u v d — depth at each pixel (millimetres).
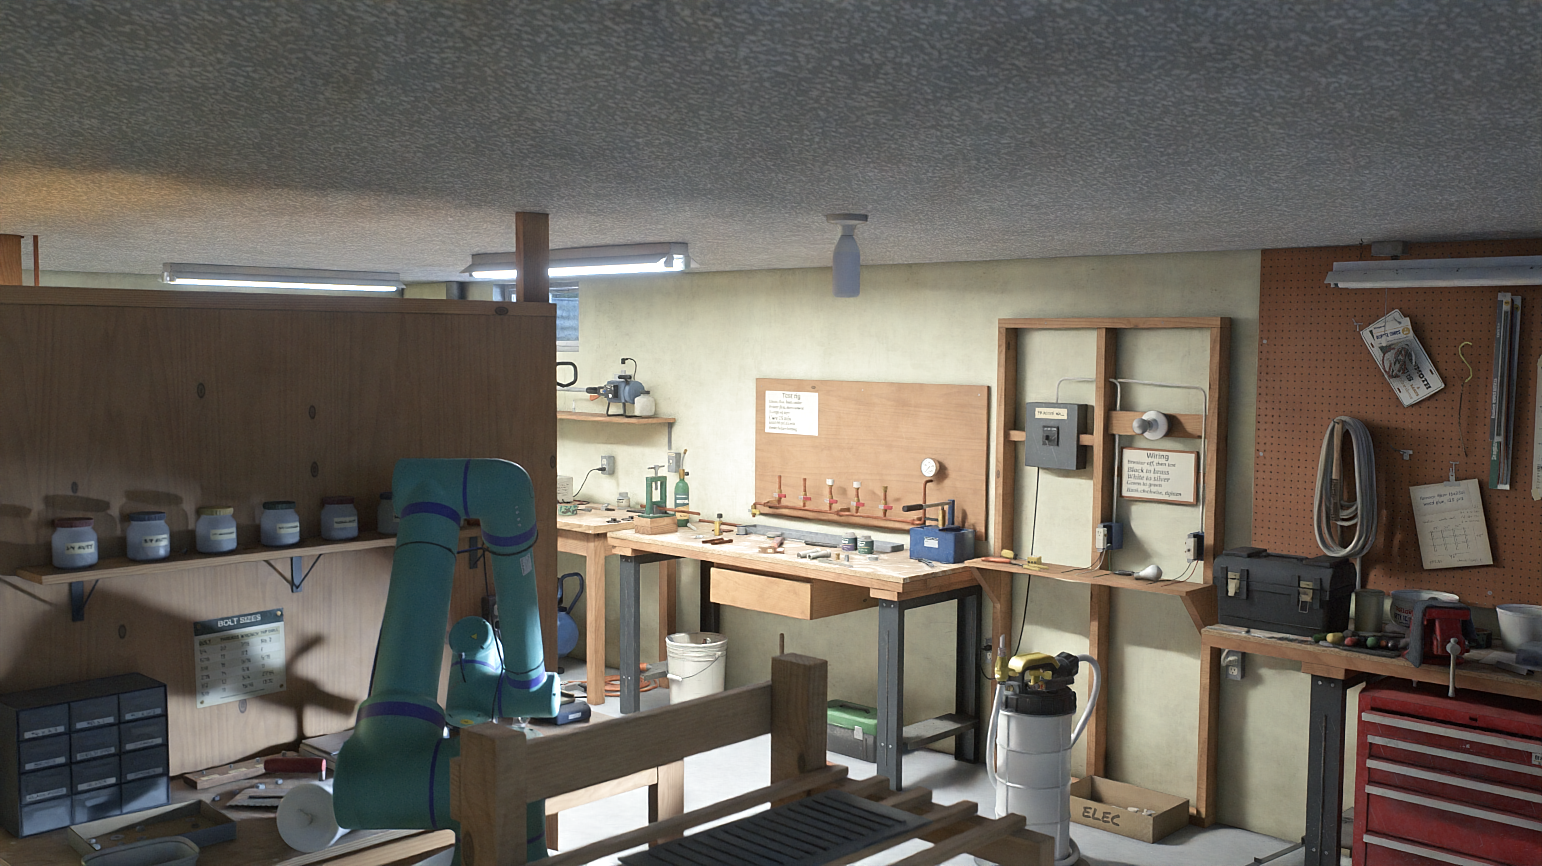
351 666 3468
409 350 3538
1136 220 3931
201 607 3184
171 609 3134
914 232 4422
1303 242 4717
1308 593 4539
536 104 2073
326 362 3374
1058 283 5644
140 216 4060
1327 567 4529
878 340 6300
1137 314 5409
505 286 8360
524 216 3809
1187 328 5269
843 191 3236
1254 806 5175
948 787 5669
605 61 1749
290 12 1499
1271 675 5106
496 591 2937
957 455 6003
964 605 6021
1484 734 3962
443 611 2641
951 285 6009
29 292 2882
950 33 1575
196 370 3145
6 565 2880
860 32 1574
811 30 1566
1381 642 4344
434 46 1667
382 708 2472
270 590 3302
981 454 5917
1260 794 5156
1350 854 4453
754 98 2007
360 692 3490
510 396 3770
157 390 3084
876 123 2227
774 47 1658
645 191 3270
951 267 6004
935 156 2616
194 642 3175
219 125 2303
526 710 3096
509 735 1406
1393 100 1982
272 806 2982
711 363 7051
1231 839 5099
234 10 1492
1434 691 4290
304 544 3245
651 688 7204
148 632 3099
